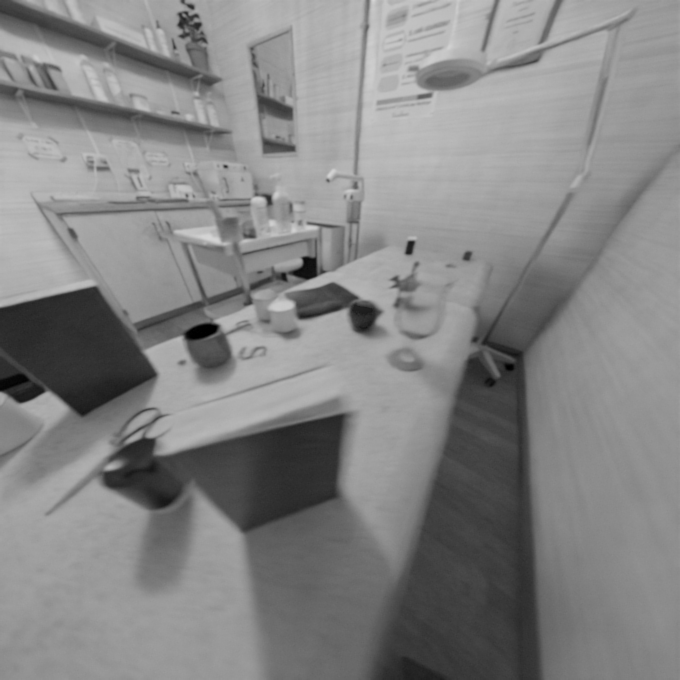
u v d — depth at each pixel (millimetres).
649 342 601
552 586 566
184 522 226
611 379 672
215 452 123
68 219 1188
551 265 1227
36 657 159
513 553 699
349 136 1491
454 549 704
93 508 232
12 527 218
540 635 541
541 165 1074
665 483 432
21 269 1373
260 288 1184
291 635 172
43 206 1236
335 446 163
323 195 1811
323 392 147
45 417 321
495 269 1385
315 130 1598
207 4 1602
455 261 1086
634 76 838
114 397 348
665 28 766
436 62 613
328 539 217
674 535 387
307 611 181
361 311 485
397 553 225
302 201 851
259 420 128
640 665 359
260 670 158
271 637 170
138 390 365
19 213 1296
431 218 1449
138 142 1580
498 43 970
